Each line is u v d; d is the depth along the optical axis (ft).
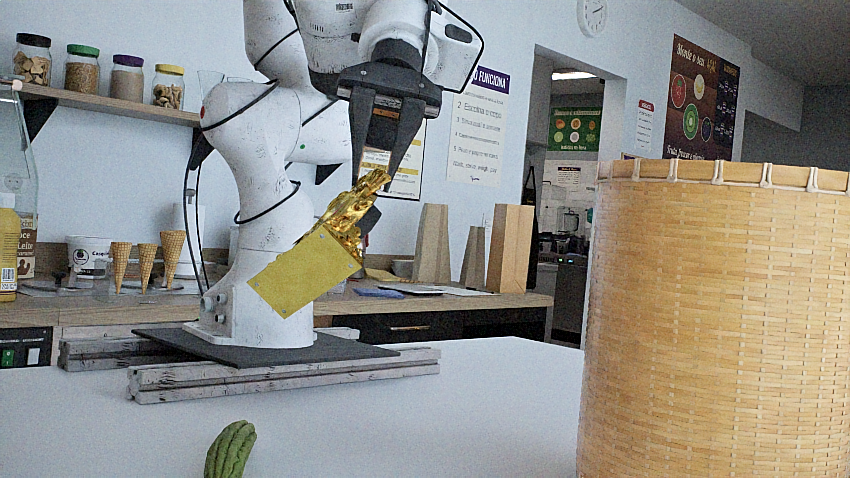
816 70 23.382
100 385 3.610
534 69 20.981
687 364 2.273
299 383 3.896
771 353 2.218
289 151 4.107
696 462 2.260
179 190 9.236
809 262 2.216
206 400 3.511
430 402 3.854
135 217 8.866
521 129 14.010
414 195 12.103
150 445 2.817
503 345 5.874
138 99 8.218
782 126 24.827
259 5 4.186
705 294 2.252
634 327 2.378
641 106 17.093
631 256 2.403
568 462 3.063
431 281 11.175
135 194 8.844
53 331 5.972
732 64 20.395
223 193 9.672
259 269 4.049
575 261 28.342
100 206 8.563
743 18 18.703
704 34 19.085
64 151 8.236
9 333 5.732
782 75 24.205
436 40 2.931
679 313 2.287
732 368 2.229
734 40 20.400
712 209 2.245
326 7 3.064
